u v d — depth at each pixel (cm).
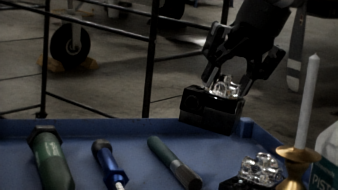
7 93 422.7
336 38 793.2
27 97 418.6
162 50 611.9
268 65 102.9
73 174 96.1
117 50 590.8
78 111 400.7
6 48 551.9
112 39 639.6
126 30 697.1
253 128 120.2
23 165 97.4
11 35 607.8
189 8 924.7
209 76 100.3
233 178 86.0
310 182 75.5
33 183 91.5
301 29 395.2
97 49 586.1
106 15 784.1
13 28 642.5
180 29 739.6
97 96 437.5
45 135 98.5
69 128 111.3
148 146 109.5
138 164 102.5
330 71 596.9
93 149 101.4
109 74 500.2
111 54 571.5
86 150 106.2
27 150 103.5
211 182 98.5
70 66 508.1
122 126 114.4
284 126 414.4
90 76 488.2
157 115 409.4
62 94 433.5
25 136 109.1
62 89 445.4
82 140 110.6
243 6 97.3
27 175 94.0
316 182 74.0
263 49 99.6
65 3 847.0
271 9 94.7
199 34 719.9
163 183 96.2
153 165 102.8
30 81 457.1
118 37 653.1
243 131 120.2
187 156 108.3
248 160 86.9
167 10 742.1
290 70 409.2
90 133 112.8
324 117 444.4
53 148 93.7
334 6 401.0
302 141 68.4
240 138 120.3
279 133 399.0
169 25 753.7
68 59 502.2
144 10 858.8
